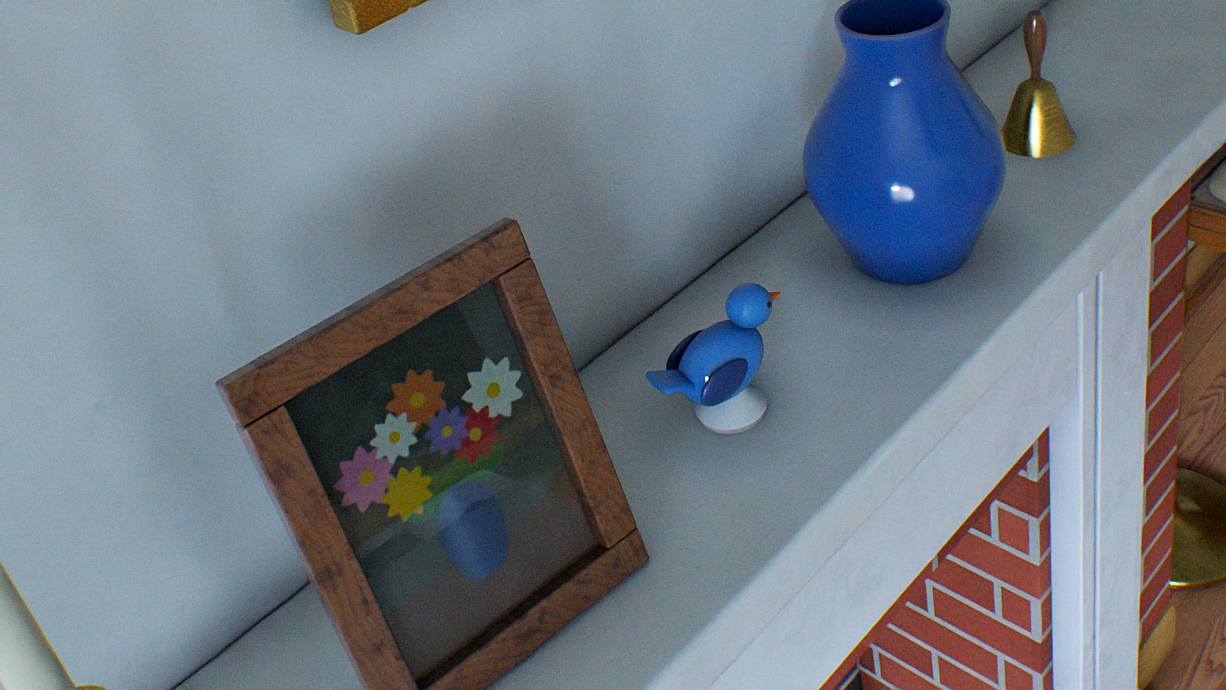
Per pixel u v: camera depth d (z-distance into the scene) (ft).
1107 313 4.612
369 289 2.454
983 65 3.827
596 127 2.788
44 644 1.699
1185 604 6.930
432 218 2.522
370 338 2.055
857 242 2.917
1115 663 5.629
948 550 4.489
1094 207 3.134
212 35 2.098
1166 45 3.751
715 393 2.583
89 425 2.111
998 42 3.958
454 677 2.180
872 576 3.887
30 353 2.011
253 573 2.422
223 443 2.304
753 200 3.258
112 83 1.999
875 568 3.889
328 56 2.264
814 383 2.758
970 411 4.095
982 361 2.768
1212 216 7.358
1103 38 3.849
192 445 2.259
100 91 1.989
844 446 2.585
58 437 2.078
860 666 6.394
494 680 2.226
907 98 2.760
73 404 2.082
